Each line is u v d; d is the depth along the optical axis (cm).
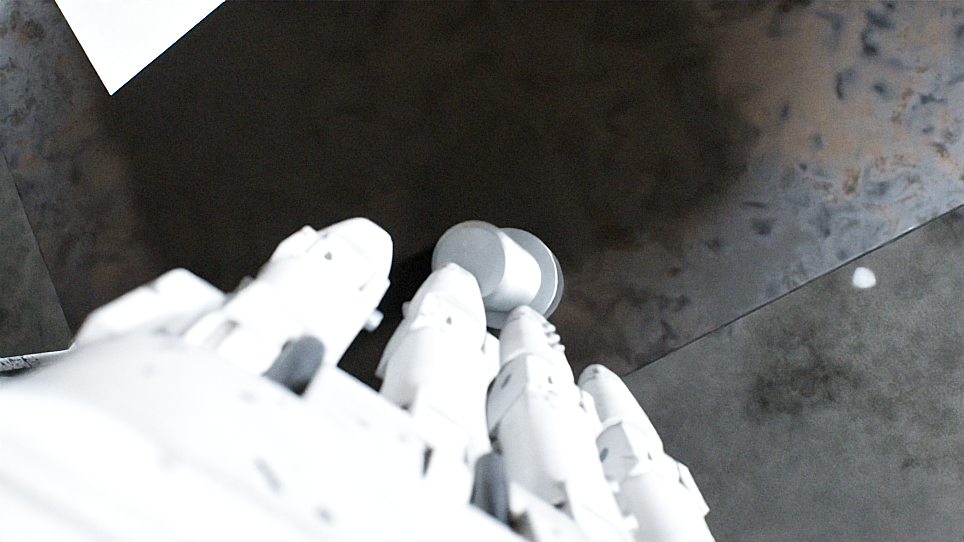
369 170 21.8
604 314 19.8
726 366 101.8
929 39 18.6
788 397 99.5
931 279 96.8
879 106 18.7
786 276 18.9
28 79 25.1
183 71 23.7
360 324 8.1
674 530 8.3
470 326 9.9
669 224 19.7
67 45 24.9
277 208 22.4
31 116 24.9
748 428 100.3
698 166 19.6
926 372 95.9
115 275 23.6
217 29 23.5
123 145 24.0
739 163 19.4
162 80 23.8
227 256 22.7
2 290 131.5
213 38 23.5
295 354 5.2
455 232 14.2
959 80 18.4
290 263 7.7
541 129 20.7
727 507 100.0
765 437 99.7
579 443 8.5
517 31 21.2
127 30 24.3
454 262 14.2
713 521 100.2
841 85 19.0
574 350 19.9
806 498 97.8
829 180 18.8
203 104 23.4
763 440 99.7
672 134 19.9
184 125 23.5
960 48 18.4
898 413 96.2
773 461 99.2
